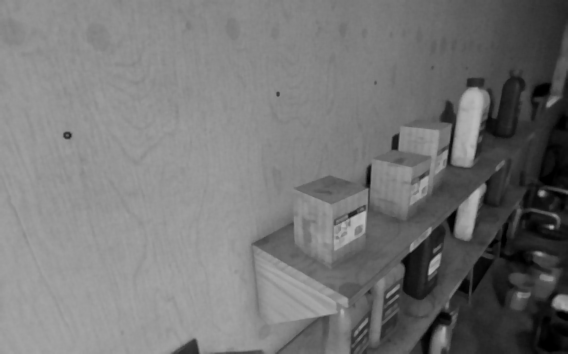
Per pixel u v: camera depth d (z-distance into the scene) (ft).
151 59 1.225
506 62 4.787
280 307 1.823
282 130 1.809
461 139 2.759
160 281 1.486
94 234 1.230
